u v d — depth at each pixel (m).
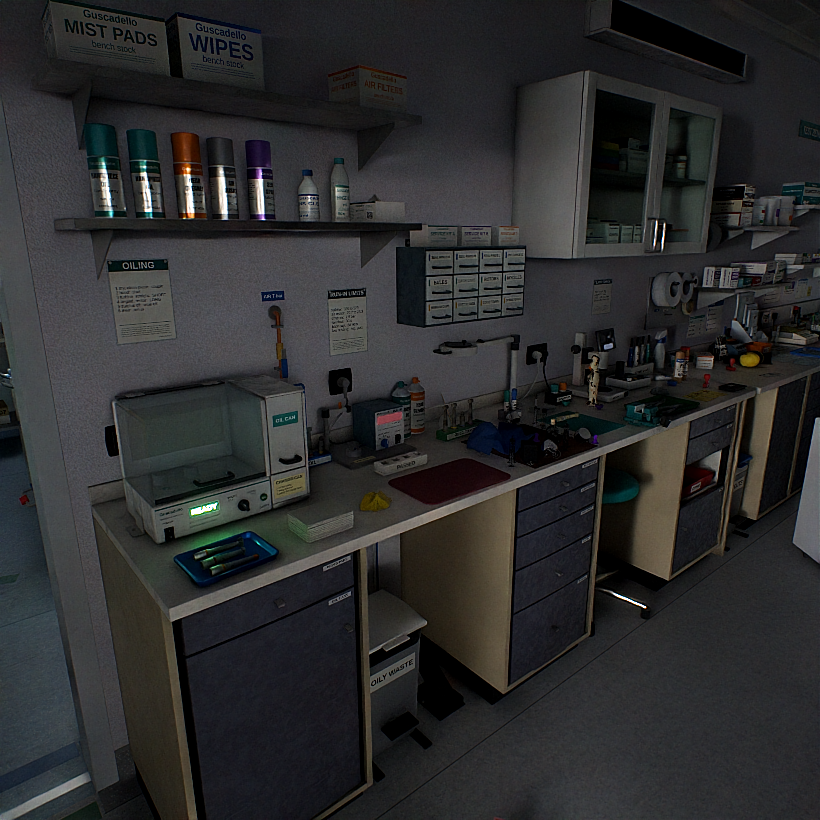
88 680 1.699
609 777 1.832
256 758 1.434
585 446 2.026
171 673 1.246
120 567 1.439
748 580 2.877
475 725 2.030
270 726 1.440
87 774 1.848
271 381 1.620
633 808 1.732
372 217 1.785
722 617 2.598
